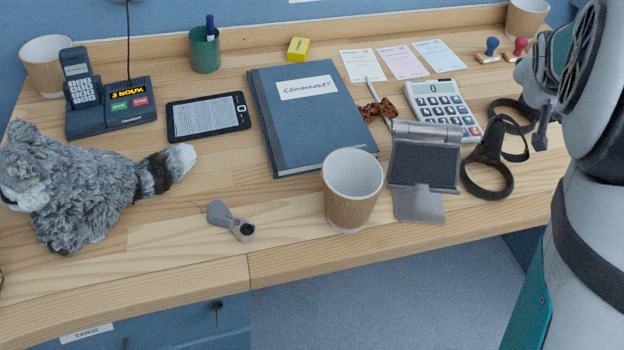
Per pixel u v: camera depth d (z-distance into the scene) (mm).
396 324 1417
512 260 1607
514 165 945
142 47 1148
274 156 903
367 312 1442
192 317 779
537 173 931
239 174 891
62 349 731
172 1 1124
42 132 955
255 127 993
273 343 1358
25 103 1021
